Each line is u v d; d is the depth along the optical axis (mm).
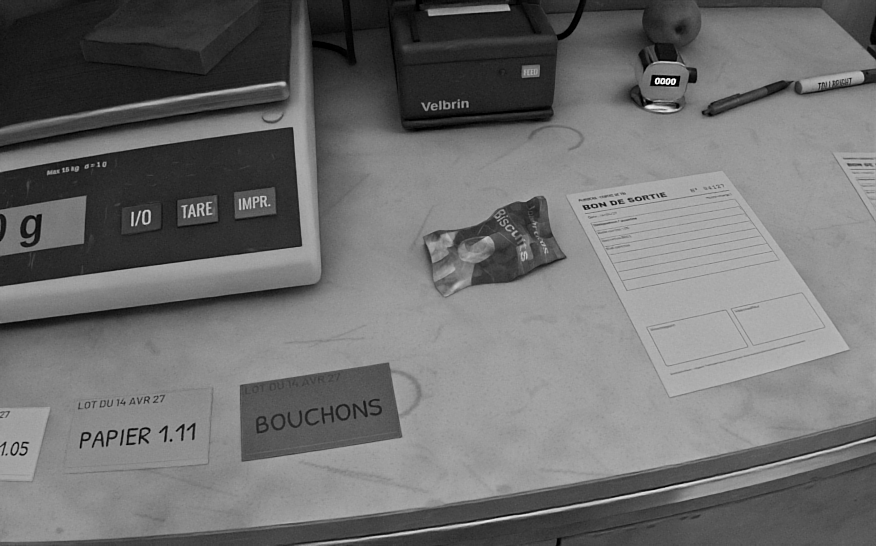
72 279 505
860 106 719
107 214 525
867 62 788
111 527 416
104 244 516
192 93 548
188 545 423
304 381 493
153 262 512
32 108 548
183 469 446
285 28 616
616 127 688
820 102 722
